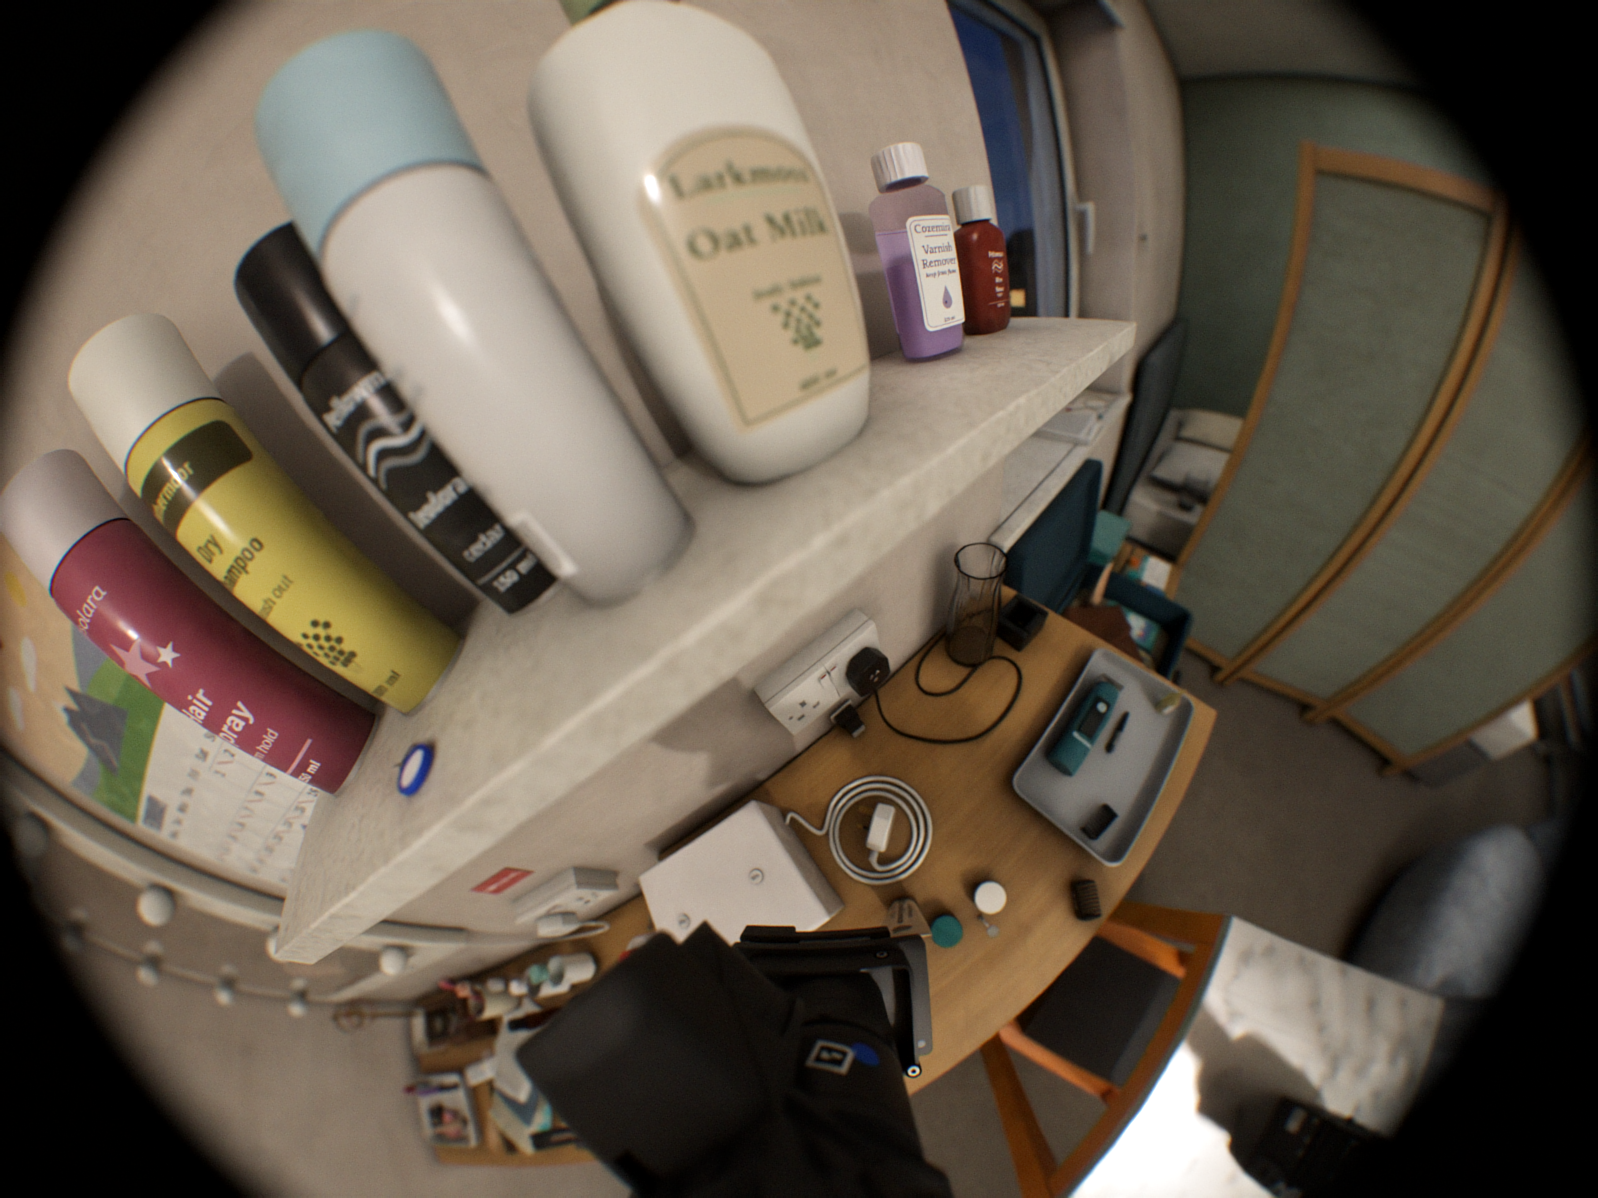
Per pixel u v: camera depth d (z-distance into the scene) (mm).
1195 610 779
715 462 108
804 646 350
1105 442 747
